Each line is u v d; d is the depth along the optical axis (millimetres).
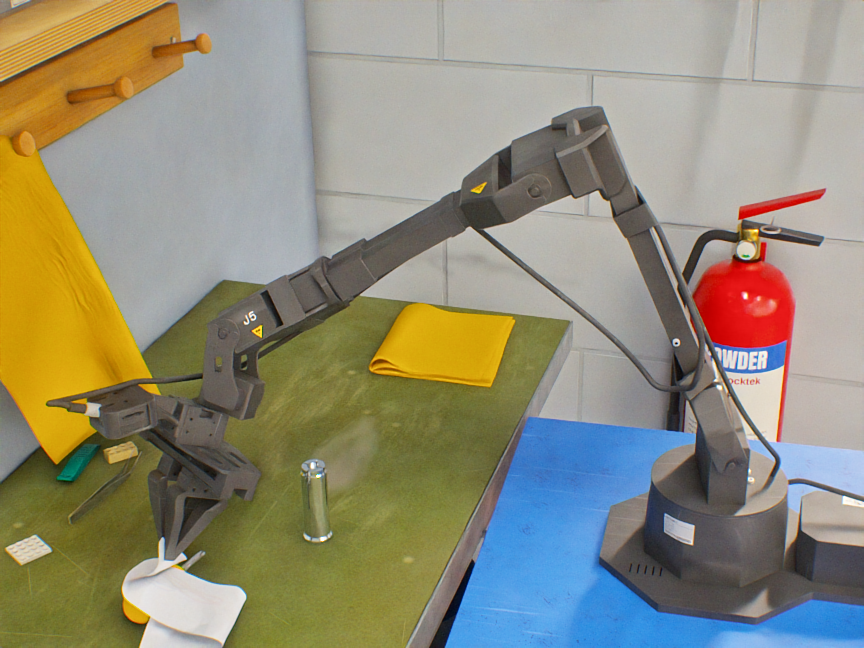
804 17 1843
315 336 1721
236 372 1207
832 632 1171
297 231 2133
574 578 1246
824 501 1255
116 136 1576
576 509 1347
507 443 1479
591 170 1069
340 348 1689
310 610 1226
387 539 1322
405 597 1240
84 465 1448
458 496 1387
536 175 1075
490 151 2065
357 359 1662
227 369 1174
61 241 1301
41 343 1345
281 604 1234
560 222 2080
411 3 2003
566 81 1982
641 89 1953
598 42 1943
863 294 1983
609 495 1368
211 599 1213
